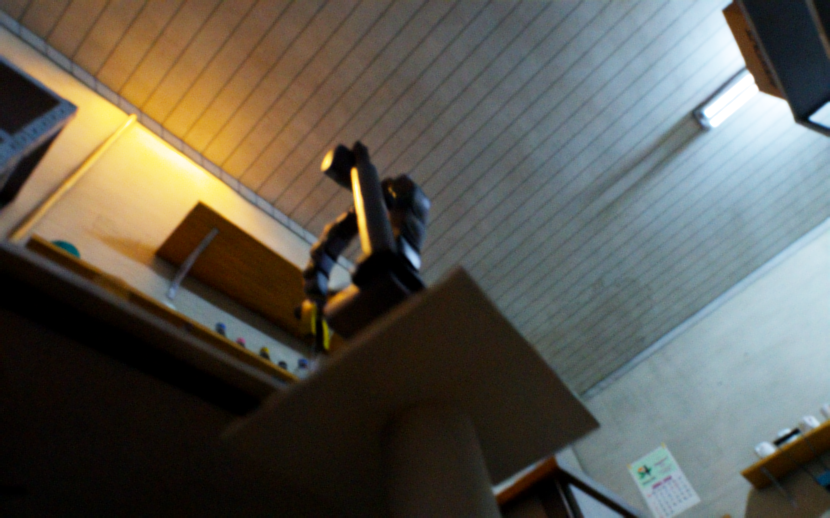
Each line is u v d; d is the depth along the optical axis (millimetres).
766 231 3245
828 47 1426
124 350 672
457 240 2908
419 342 547
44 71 1988
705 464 3027
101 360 710
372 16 2209
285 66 2262
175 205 2037
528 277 3139
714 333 3421
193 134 2357
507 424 647
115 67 2156
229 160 2449
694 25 2455
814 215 3236
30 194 1516
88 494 853
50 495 840
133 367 726
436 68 2371
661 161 2840
